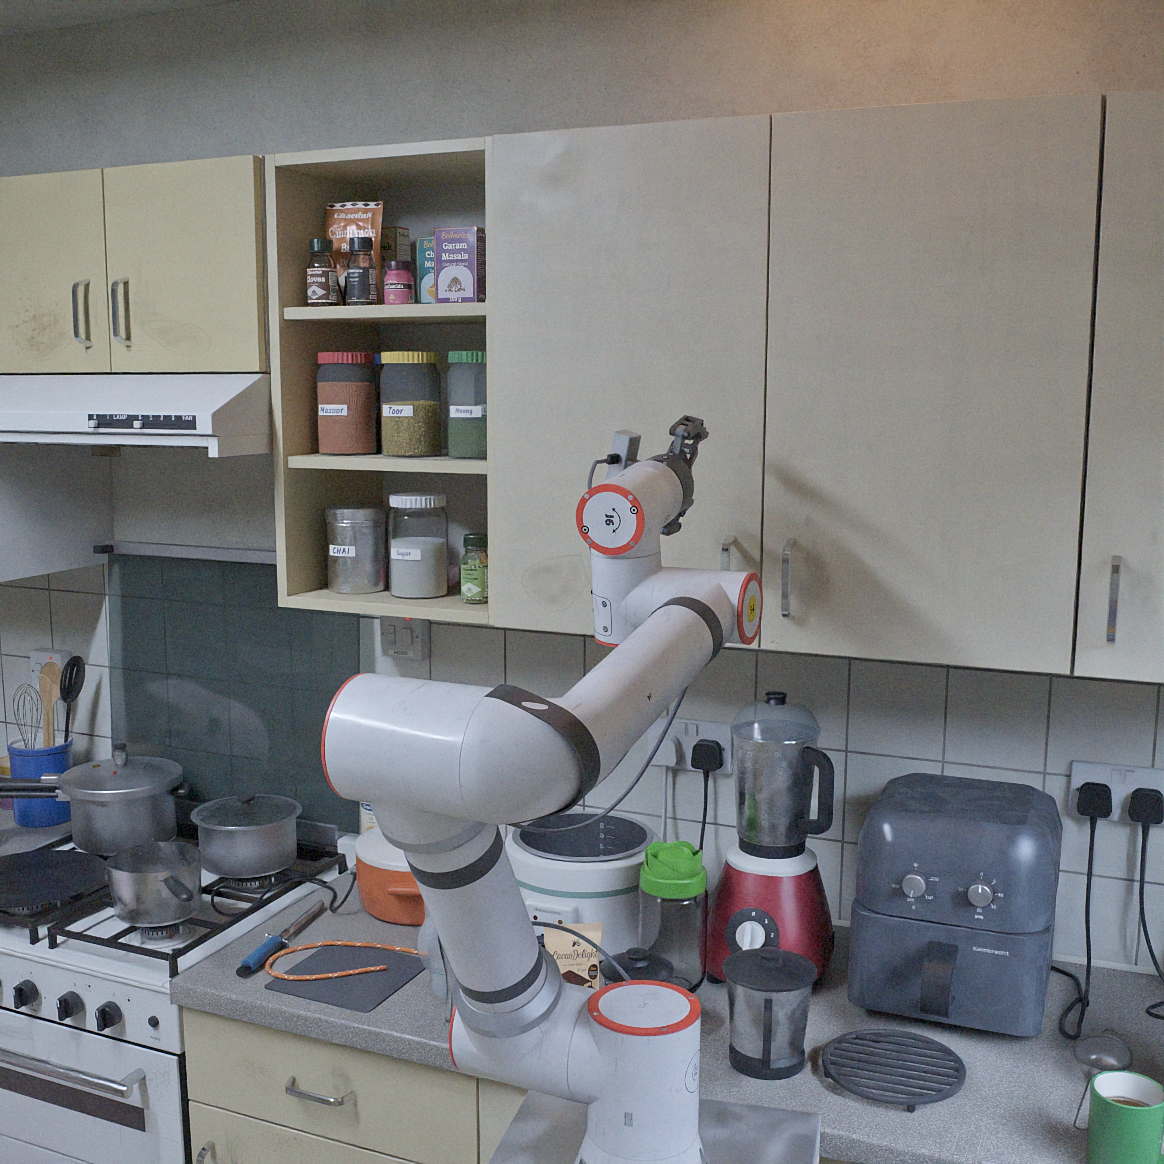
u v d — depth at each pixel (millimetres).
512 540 1897
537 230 1812
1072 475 1584
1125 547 1572
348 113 2263
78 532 2513
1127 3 1765
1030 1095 1607
